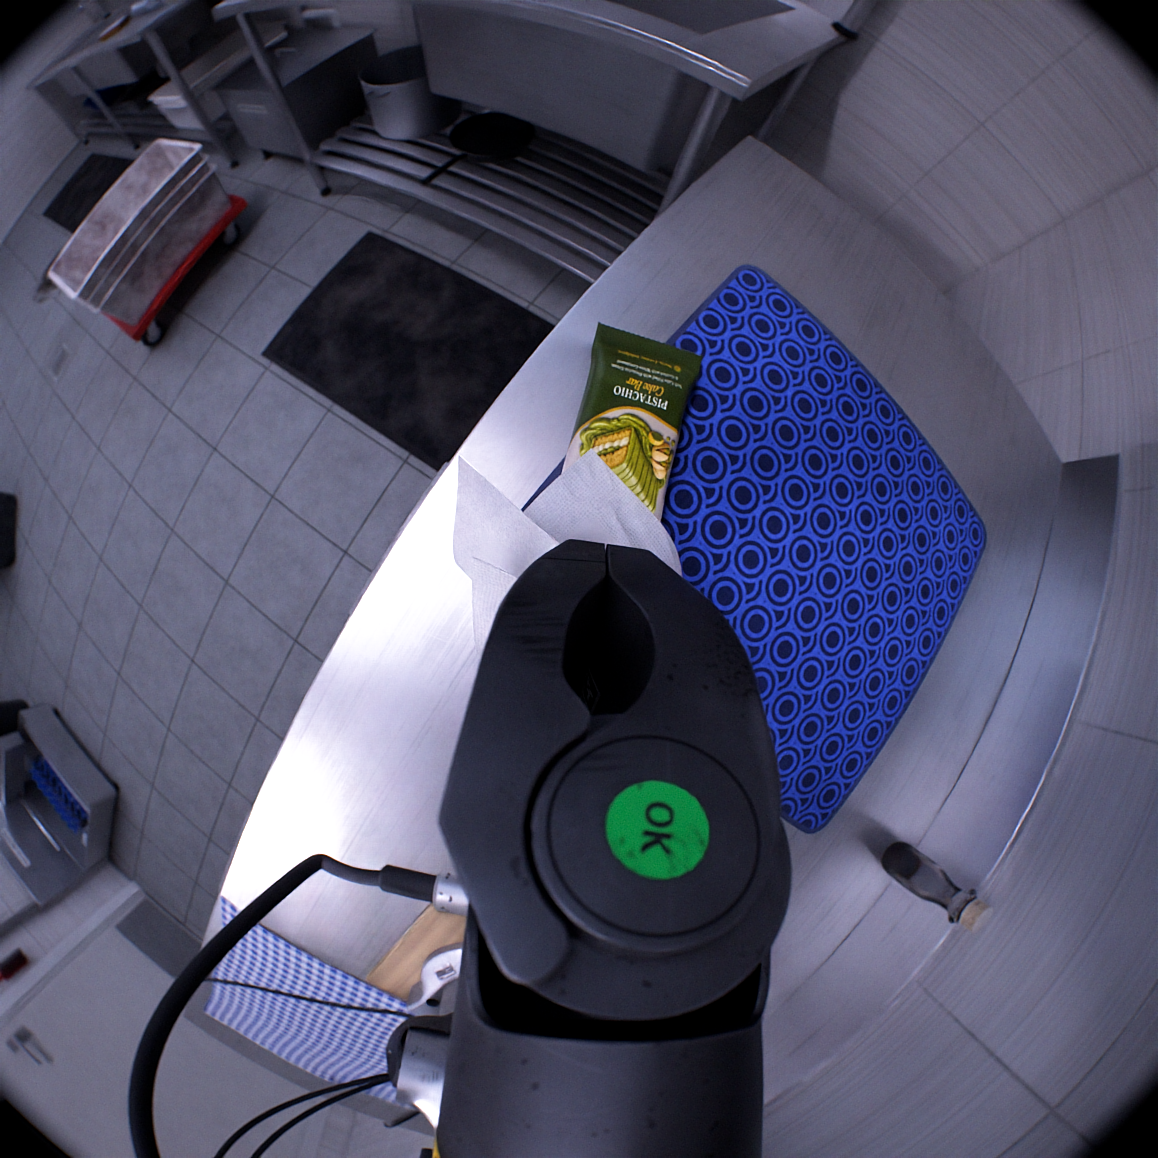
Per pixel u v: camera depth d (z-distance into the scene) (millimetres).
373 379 1123
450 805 66
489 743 76
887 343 320
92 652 1021
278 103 609
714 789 73
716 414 300
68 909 641
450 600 286
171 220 713
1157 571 195
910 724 329
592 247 985
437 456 1149
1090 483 304
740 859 63
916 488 322
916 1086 141
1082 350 351
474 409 1156
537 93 525
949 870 283
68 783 854
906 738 329
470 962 62
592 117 547
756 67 306
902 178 643
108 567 1030
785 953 324
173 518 1063
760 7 354
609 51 384
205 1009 256
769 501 305
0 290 774
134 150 885
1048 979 122
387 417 1131
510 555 221
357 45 648
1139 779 148
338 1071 276
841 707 316
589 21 293
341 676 279
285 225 1066
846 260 316
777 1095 228
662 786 73
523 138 950
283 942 272
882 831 330
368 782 282
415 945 278
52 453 965
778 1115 211
